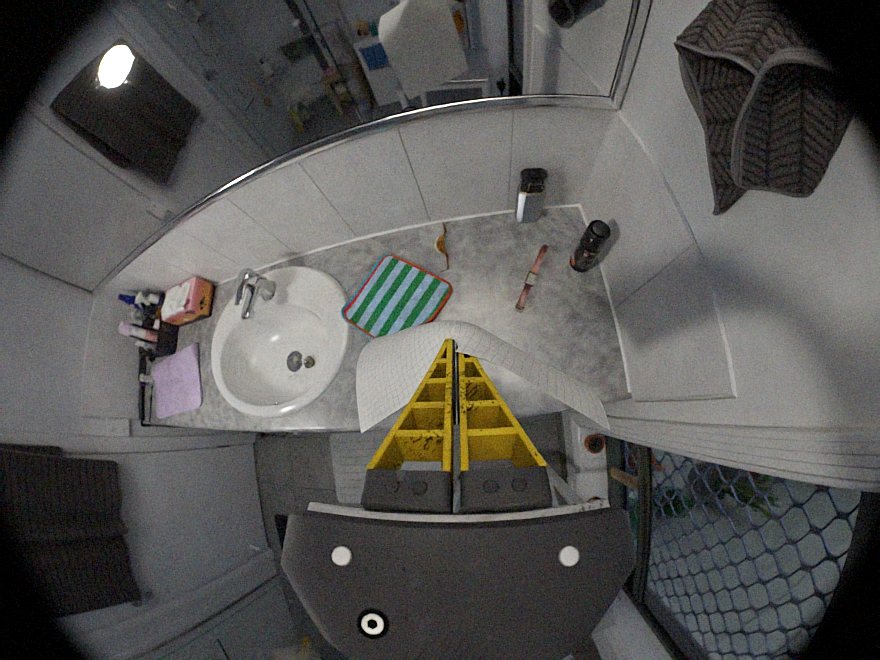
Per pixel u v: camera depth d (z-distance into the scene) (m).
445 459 0.088
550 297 0.596
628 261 0.465
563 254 0.611
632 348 0.501
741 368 0.221
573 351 0.564
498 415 0.110
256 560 1.157
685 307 0.319
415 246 0.678
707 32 0.064
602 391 0.535
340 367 0.635
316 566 0.056
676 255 0.318
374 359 0.221
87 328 0.547
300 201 0.533
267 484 1.406
